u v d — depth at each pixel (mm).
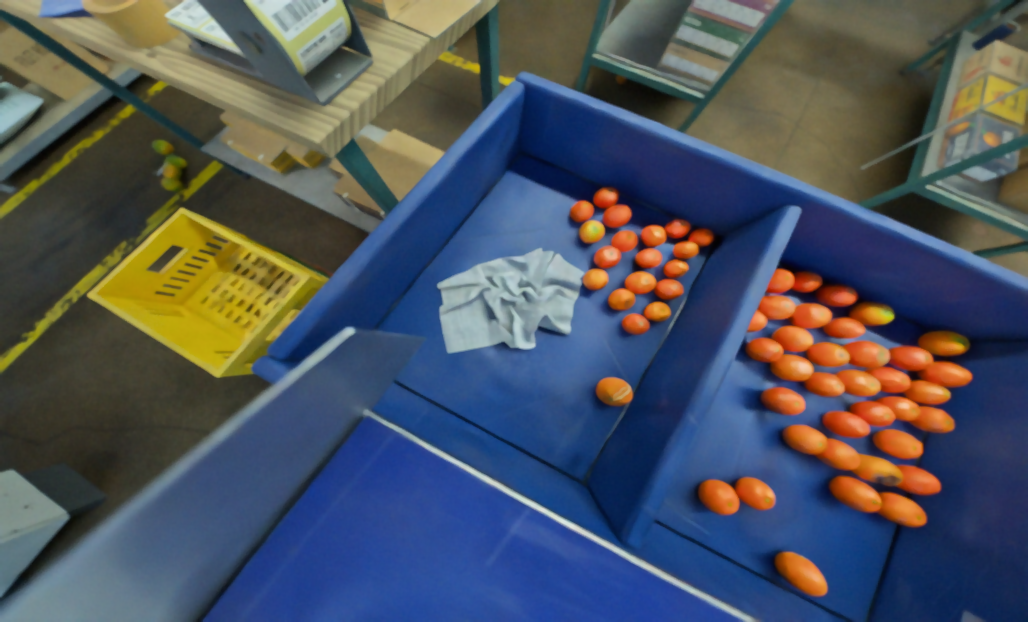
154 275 585
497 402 493
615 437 464
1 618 82
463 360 510
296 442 195
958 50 1275
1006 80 1112
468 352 514
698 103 1209
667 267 533
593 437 480
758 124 1445
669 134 438
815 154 1403
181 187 1280
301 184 1064
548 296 533
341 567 242
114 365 1093
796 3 1700
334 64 389
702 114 1455
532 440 478
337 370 185
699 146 433
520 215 586
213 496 145
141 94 1443
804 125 1450
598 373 508
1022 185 1013
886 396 503
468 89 1474
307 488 266
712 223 557
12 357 1093
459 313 530
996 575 348
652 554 333
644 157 490
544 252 562
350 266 374
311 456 237
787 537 445
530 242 571
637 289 509
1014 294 395
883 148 1421
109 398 1061
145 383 1078
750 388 504
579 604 244
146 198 1285
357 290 399
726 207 505
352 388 226
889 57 1595
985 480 403
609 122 459
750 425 488
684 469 469
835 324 504
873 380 461
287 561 241
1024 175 1026
